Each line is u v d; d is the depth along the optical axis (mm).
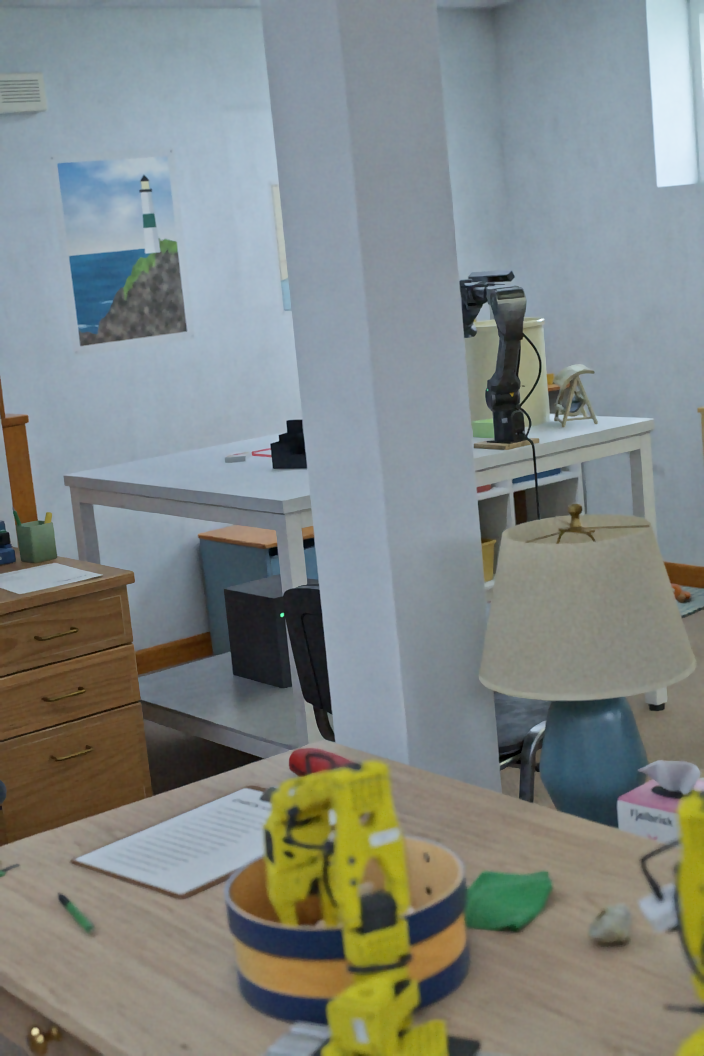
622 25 6216
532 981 1668
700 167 6354
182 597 6048
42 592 3869
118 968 1791
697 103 6308
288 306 6229
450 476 2437
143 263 5828
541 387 4915
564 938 1758
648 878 1447
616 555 2254
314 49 2295
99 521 5808
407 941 1480
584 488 6830
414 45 2327
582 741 2344
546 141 6633
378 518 2380
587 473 6800
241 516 4163
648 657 2256
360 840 1450
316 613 3334
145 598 5951
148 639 5973
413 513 2398
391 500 2371
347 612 2483
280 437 4567
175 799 2315
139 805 2304
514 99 6729
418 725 2439
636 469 4822
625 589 2253
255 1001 1663
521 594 2287
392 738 2453
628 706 2379
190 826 2190
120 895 1992
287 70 2352
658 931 1436
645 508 4828
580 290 6639
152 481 4524
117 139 5725
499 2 6579
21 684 3875
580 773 2343
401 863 1470
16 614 3854
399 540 2386
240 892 1756
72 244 5650
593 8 6312
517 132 6750
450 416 2427
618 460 6650
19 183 5512
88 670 3983
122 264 5776
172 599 6022
